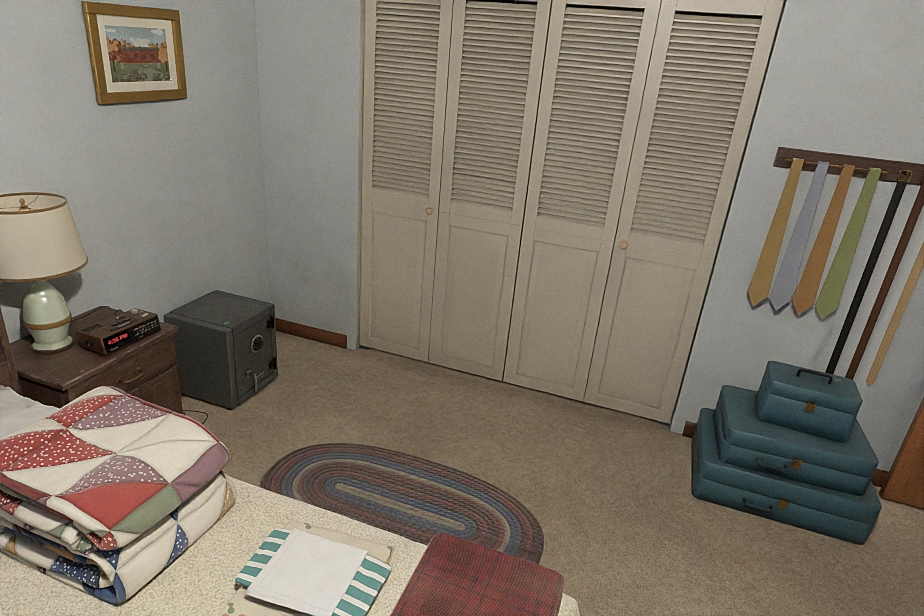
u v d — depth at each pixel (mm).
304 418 2940
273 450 2700
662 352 2985
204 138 2909
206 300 3036
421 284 3337
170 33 2567
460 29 2768
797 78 2357
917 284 2465
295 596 1278
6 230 1882
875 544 2456
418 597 1186
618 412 3209
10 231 1885
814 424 2471
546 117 2775
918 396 2616
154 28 2486
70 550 1271
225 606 1269
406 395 3201
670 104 2587
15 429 1604
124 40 2367
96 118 2347
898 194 2346
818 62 2315
